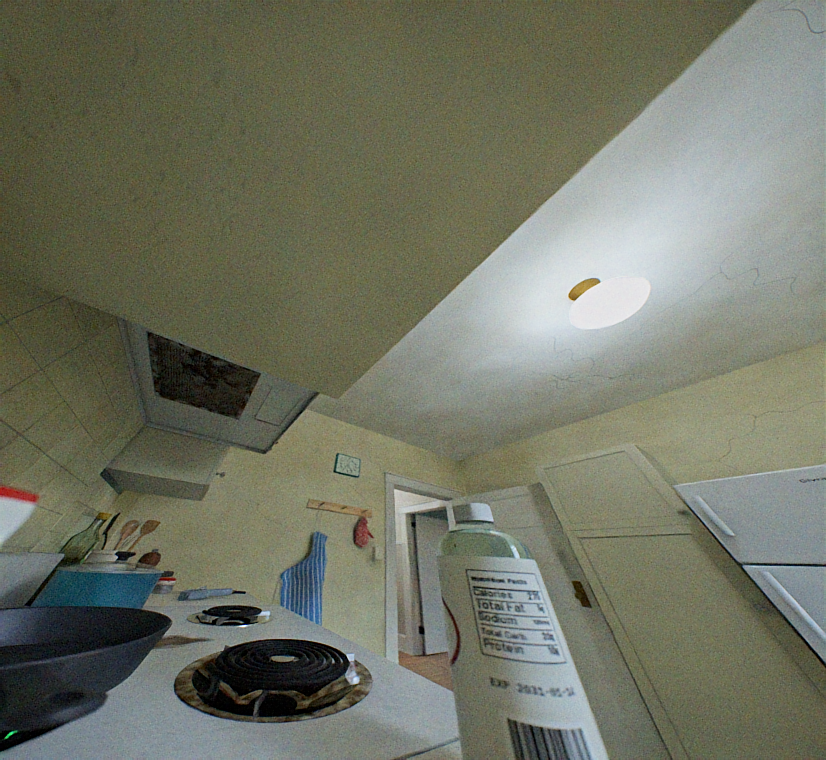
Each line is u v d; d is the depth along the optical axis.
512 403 2.182
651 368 1.737
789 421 1.454
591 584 1.500
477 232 0.186
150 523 0.934
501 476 2.774
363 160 0.156
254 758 0.181
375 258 0.206
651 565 1.349
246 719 0.222
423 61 0.125
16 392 0.366
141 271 0.226
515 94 0.132
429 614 3.010
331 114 0.141
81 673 0.193
